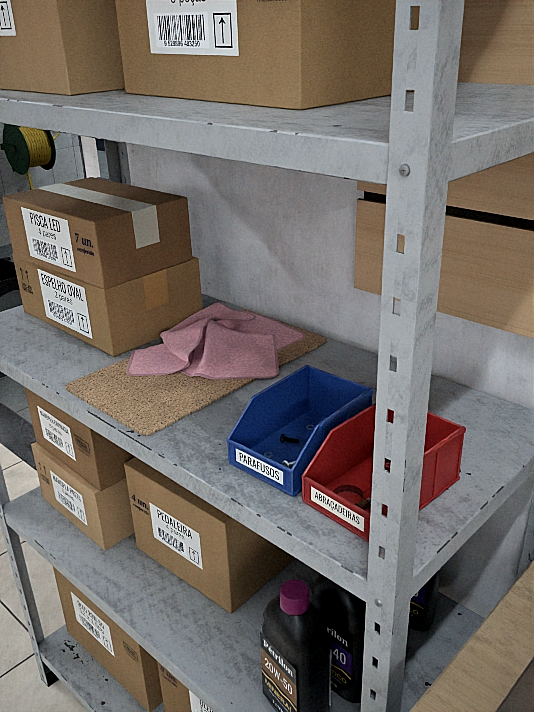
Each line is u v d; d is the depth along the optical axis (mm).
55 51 833
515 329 933
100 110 710
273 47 656
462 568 1190
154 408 975
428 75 445
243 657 1097
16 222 1194
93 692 1522
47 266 1174
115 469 1273
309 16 630
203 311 1238
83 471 1287
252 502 789
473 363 1027
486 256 925
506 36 808
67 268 1130
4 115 850
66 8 810
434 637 1121
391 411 855
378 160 497
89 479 1281
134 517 1291
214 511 1113
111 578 1259
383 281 529
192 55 740
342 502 733
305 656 903
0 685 1684
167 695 1405
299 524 753
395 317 533
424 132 461
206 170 1288
